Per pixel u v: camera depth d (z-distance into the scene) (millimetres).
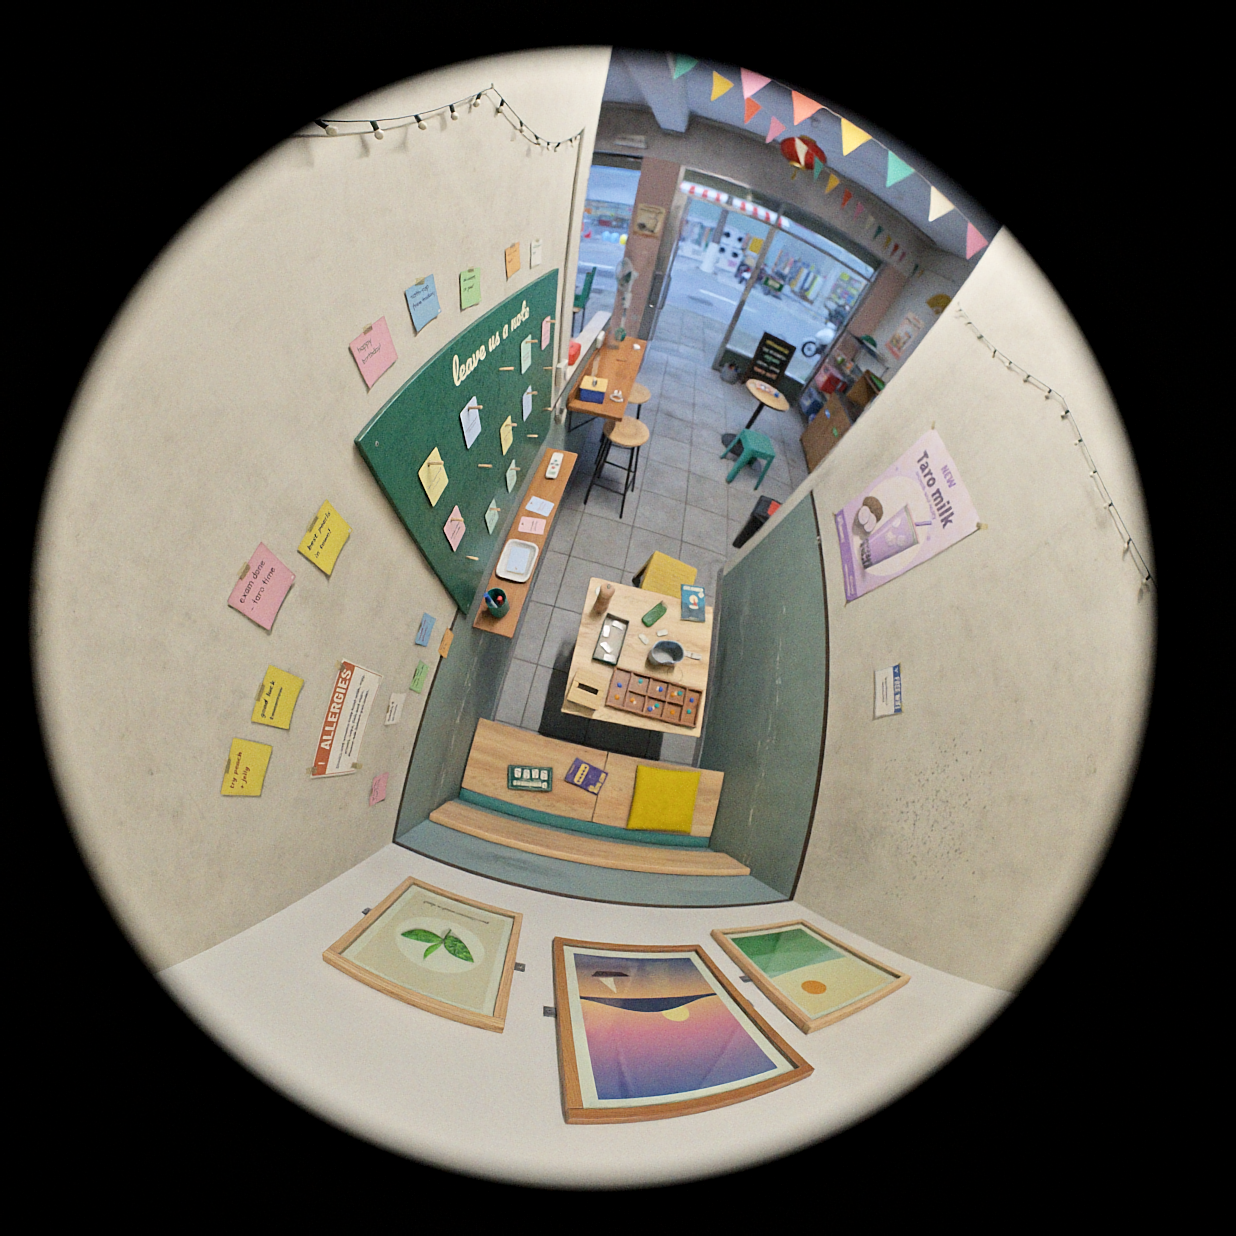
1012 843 175
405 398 376
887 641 757
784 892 778
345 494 351
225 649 203
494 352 566
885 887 441
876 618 823
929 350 491
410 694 718
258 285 84
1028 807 174
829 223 1161
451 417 526
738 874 989
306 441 249
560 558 2291
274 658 283
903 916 338
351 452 332
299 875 298
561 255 621
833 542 1118
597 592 1452
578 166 337
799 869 774
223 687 201
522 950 419
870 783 662
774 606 1514
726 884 902
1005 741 291
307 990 125
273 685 281
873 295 1651
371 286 208
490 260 379
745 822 1191
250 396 150
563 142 228
